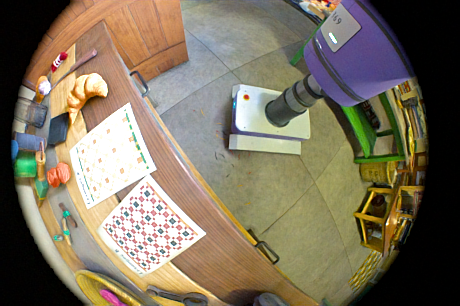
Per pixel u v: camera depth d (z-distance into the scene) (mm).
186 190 217
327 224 1008
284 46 1231
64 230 156
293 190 1024
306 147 1082
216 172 994
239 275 201
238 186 994
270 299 160
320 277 912
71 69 211
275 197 1005
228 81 1098
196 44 1132
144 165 215
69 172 190
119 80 232
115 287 133
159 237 200
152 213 206
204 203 217
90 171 202
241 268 204
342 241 996
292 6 1464
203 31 1165
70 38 260
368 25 91
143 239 196
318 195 1037
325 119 1144
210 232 211
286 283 202
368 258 971
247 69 1131
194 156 996
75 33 263
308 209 1012
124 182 208
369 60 146
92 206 193
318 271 925
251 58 1156
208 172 990
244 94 829
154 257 192
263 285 199
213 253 205
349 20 127
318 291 873
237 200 980
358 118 976
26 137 109
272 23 1287
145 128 225
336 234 1000
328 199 1042
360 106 1007
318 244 973
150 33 620
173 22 634
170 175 218
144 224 201
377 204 853
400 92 1013
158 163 219
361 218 937
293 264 929
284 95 618
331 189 1057
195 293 182
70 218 170
